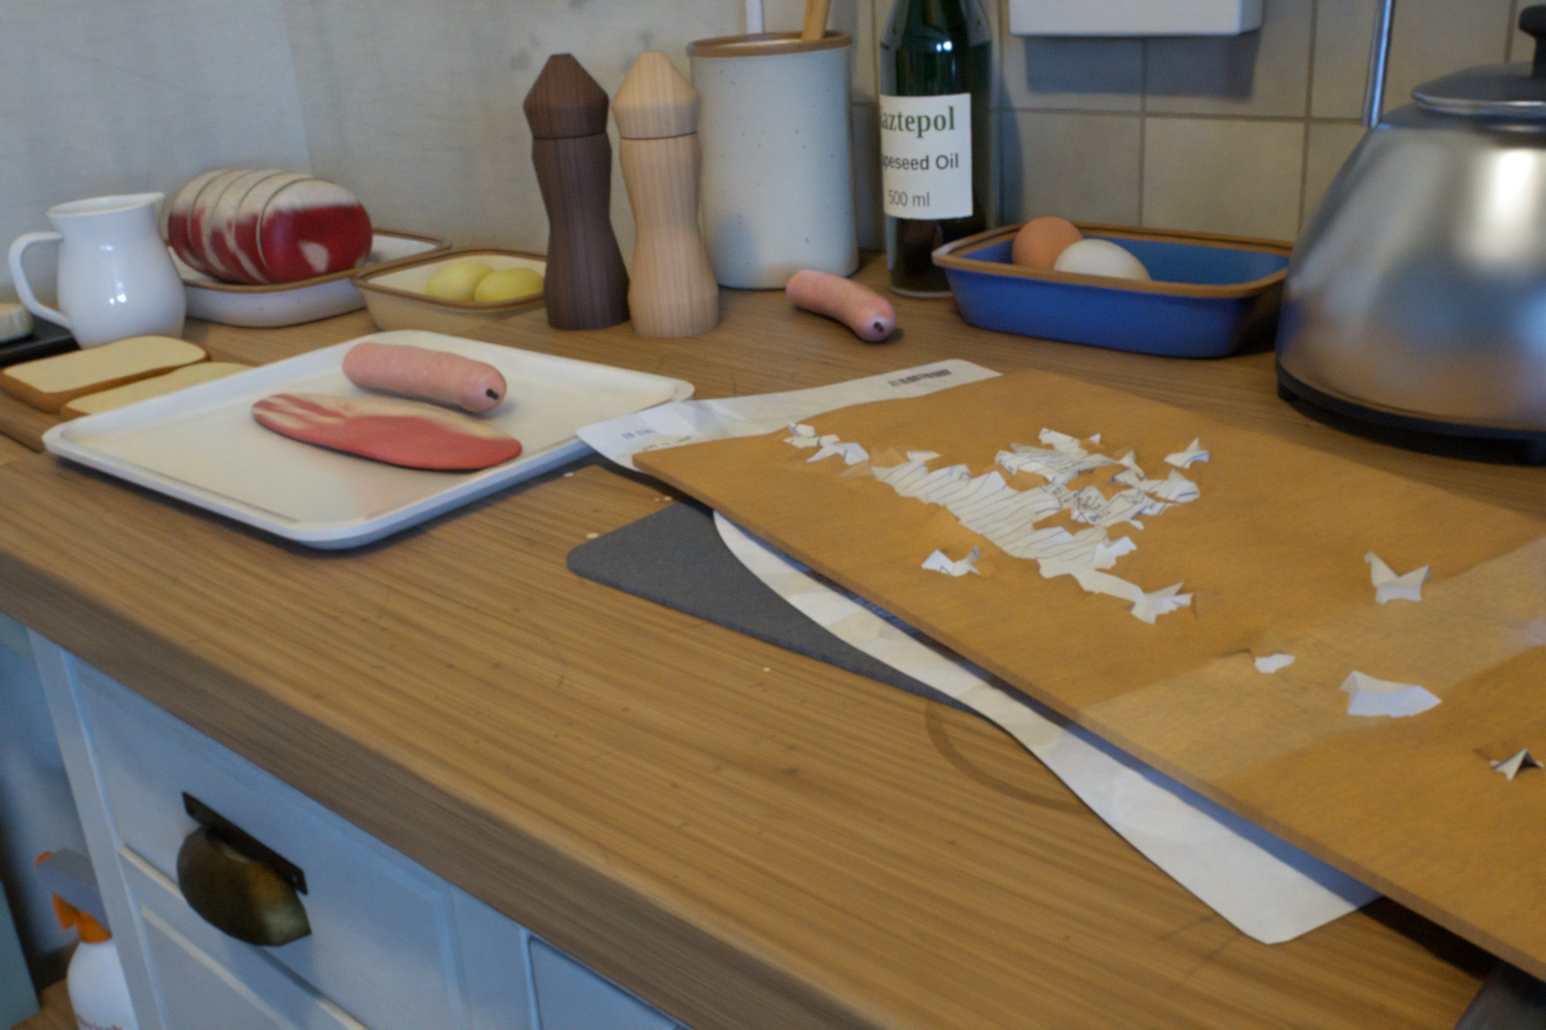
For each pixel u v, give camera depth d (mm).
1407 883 325
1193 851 366
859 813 394
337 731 461
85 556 603
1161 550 515
